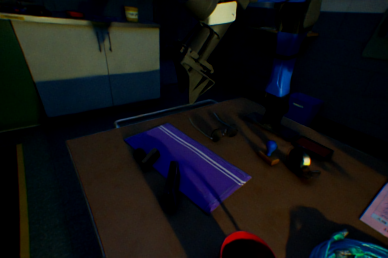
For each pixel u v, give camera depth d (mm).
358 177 610
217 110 903
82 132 1936
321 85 2360
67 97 1945
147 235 407
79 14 1812
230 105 960
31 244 1102
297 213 482
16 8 1580
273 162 606
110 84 2113
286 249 411
